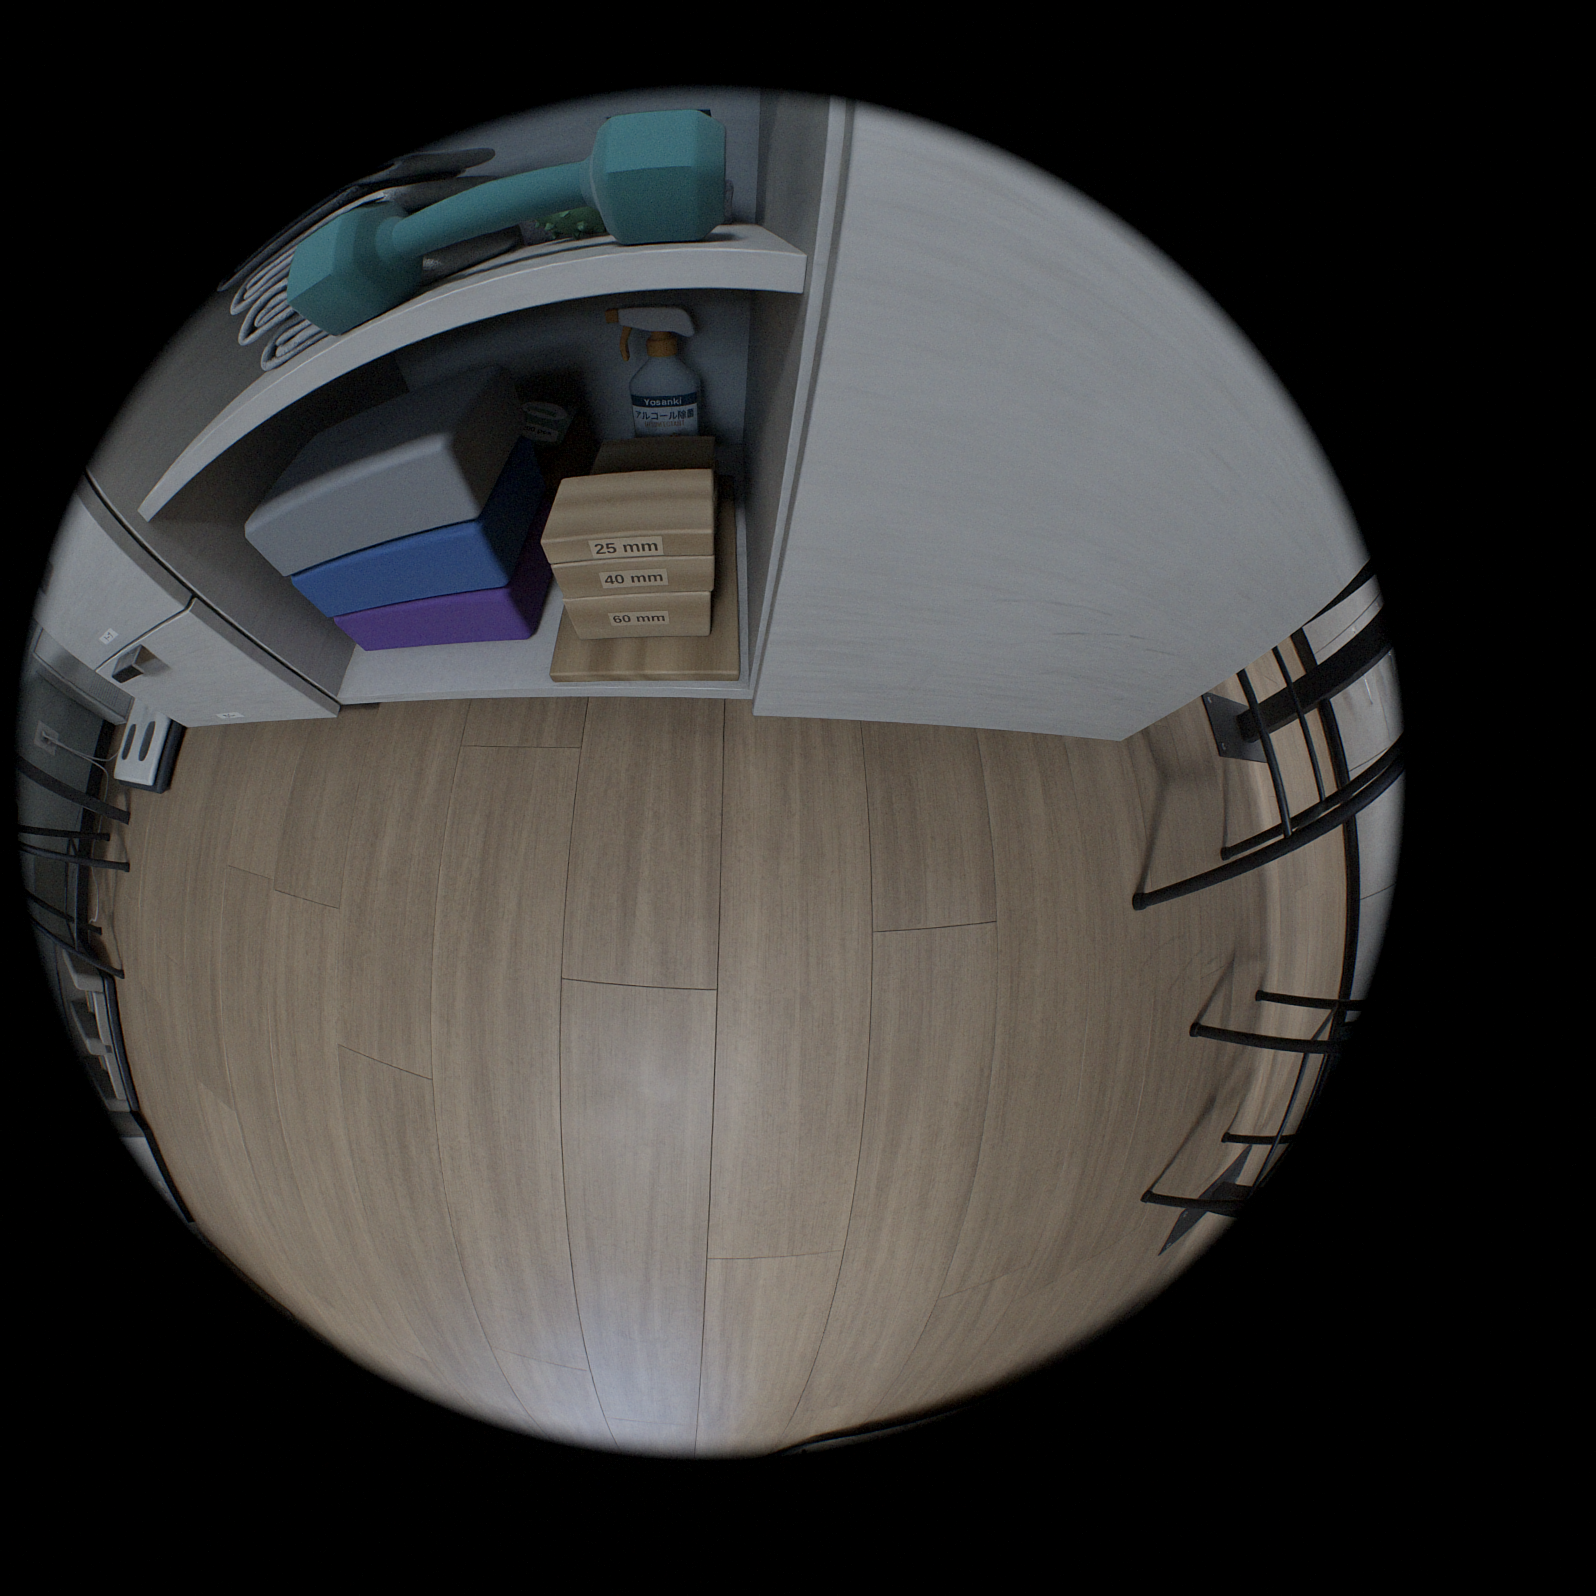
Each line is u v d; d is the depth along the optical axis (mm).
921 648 270
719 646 376
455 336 305
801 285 92
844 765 452
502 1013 370
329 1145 289
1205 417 57
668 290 292
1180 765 453
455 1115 328
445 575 299
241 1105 278
